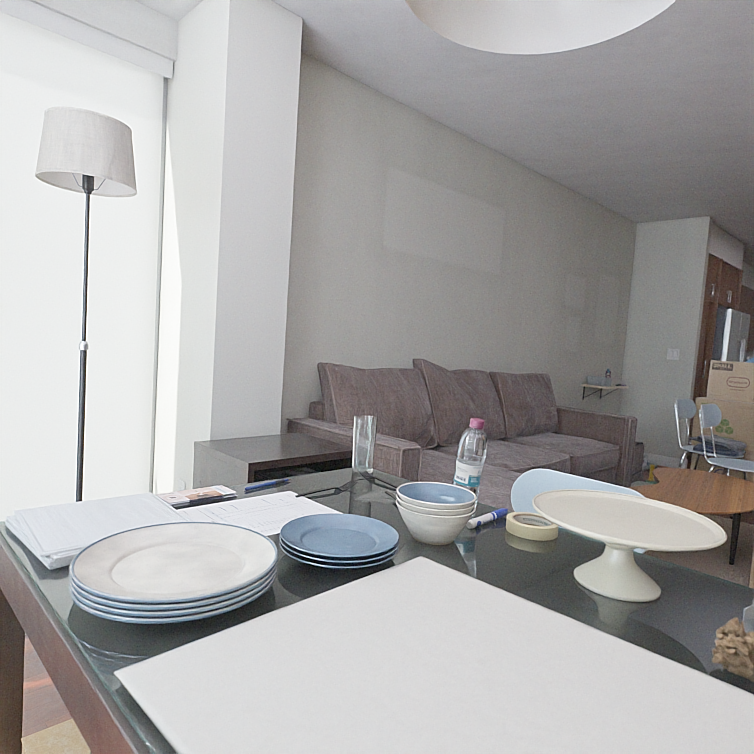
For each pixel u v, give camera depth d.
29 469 2.450
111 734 0.524
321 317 3.103
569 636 0.692
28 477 2.450
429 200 3.634
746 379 4.402
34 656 1.853
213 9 2.390
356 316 3.286
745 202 4.965
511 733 0.511
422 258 3.642
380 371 3.234
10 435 2.387
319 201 3.015
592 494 1.006
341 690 0.555
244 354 2.502
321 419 2.979
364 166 3.215
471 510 0.998
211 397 2.413
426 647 0.644
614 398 6.033
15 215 2.326
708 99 3.069
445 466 2.879
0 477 2.377
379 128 3.267
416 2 0.804
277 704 0.528
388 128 3.317
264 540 0.846
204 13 2.450
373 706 0.535
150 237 2.720
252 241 2.474
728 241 6.220
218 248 2.366
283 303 2.621
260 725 0.499
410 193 3.503
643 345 5.952
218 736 0.482
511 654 0.641
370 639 0.653
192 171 2.540
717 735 0.529
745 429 4.343
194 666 0.579
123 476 2.737
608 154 3.999
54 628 0.666
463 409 3.523
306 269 2.999
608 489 1.337
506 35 0.891
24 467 2.436
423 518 0.967
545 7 0.873
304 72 2.868
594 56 2.702
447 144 3.704
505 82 3.022
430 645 0.649
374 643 0.645
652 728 0.531
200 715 0.507
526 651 0.650
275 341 2.611
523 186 4.388
